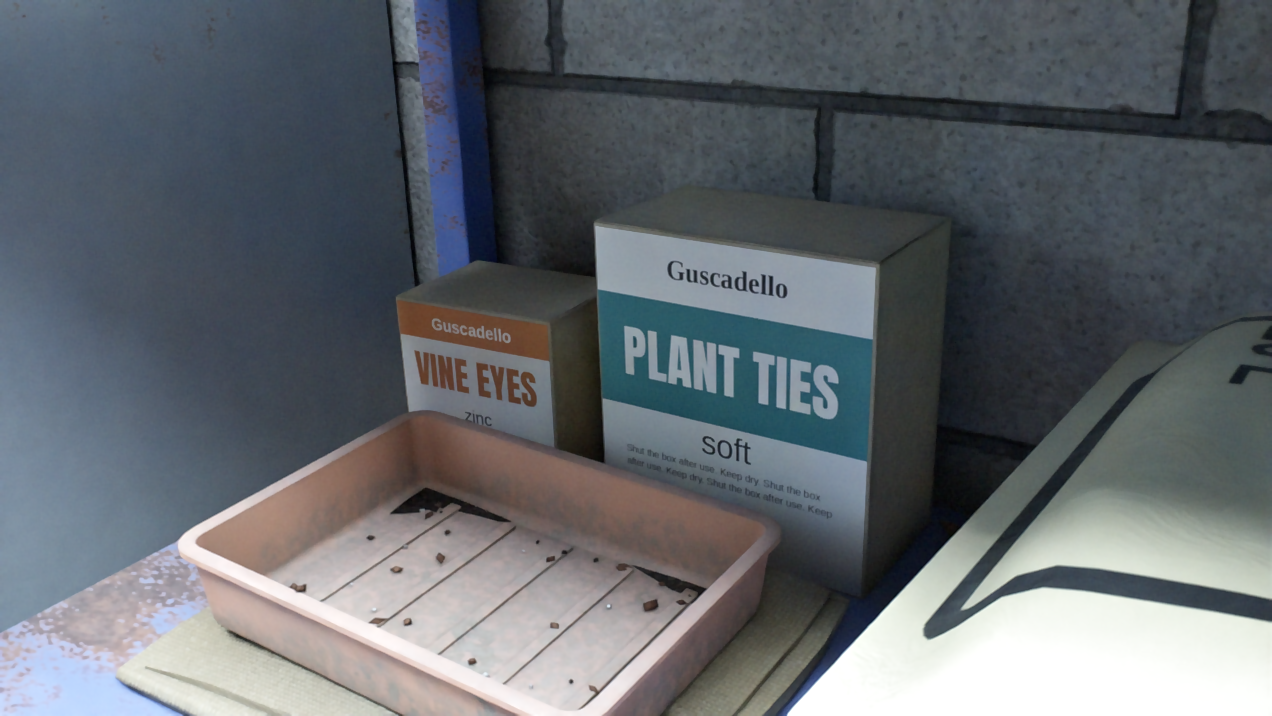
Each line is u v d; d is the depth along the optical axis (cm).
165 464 78.6
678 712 53.4
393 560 64.7
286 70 81.1
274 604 55.4
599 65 79.7
